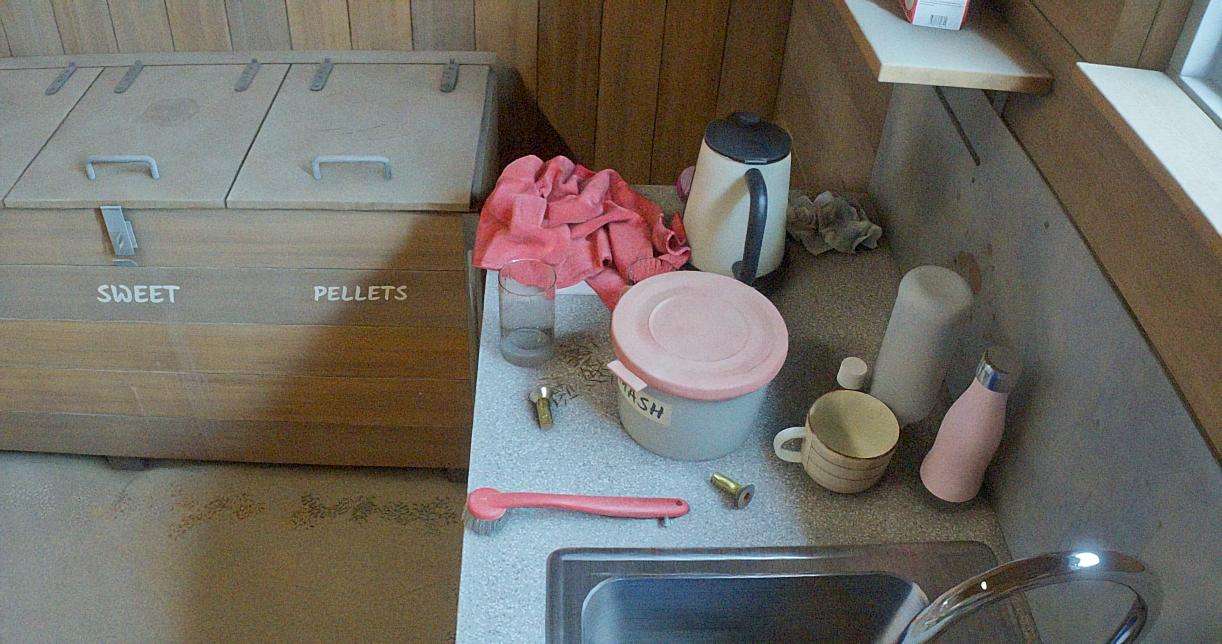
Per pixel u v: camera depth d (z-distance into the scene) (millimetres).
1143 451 791
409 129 1835
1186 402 742
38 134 1781
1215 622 675
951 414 1023
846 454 1139
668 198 1539
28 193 1626
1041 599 958
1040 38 991
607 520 1058
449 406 2011
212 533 2067
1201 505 704
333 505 2150
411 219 1692
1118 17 837
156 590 1941
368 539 2089
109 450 2085
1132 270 822
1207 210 674
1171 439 750
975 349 1156
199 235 1696
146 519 2079
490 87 2021
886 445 1110
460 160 1759
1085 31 897
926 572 1017
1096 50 878
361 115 1869
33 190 1633
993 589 614
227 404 1991
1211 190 697
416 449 2099
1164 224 772
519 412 1173
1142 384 797
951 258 1235
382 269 1768
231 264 1743
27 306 1792
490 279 1362
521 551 1020
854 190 1667
